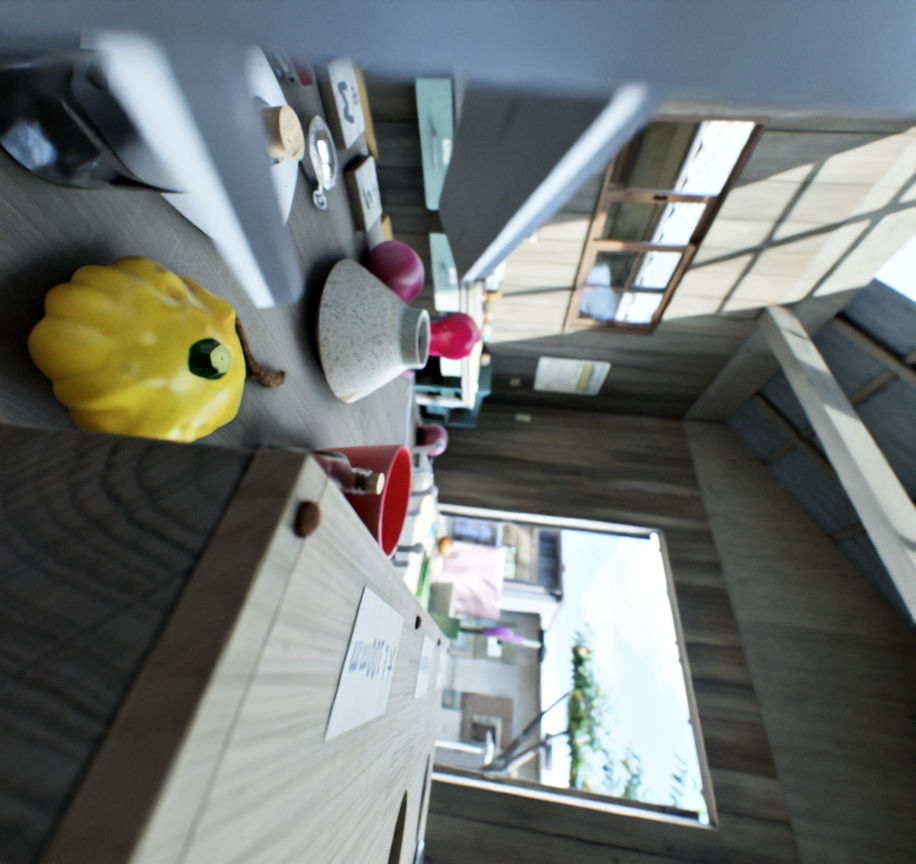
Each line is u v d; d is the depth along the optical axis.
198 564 0.064
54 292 0.130
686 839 1.742
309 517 0.074
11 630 0.058
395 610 0.169
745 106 1.495
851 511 2.447
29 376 0.139
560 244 2.057
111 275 0.139
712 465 2.921
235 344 0.183
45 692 0.053
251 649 0.063
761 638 2.224
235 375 0.180
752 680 2.103
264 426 0.283
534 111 0.050
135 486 0.073
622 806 1.927
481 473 2.898
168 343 0.149
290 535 0.072
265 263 0.054
